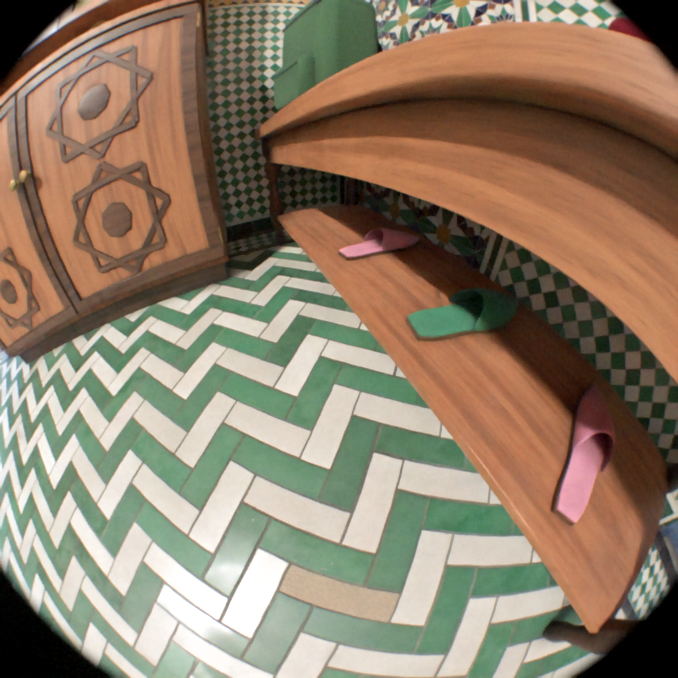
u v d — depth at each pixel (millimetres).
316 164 345
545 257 102
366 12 224
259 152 775
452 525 233
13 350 269
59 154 171
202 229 529
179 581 144
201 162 416
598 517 105
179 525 213
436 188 160
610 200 53
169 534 197
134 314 572
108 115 205
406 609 146
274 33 414
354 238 616
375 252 533
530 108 65
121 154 293
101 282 440
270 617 134
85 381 371
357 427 359
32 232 212
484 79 59
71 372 382
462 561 189
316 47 290
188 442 318
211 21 266
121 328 523
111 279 455
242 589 161
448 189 150
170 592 123
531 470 182
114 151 276
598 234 66
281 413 375
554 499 146
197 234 530
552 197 83
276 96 453
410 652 87
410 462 312
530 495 161
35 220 208
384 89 117
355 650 98
